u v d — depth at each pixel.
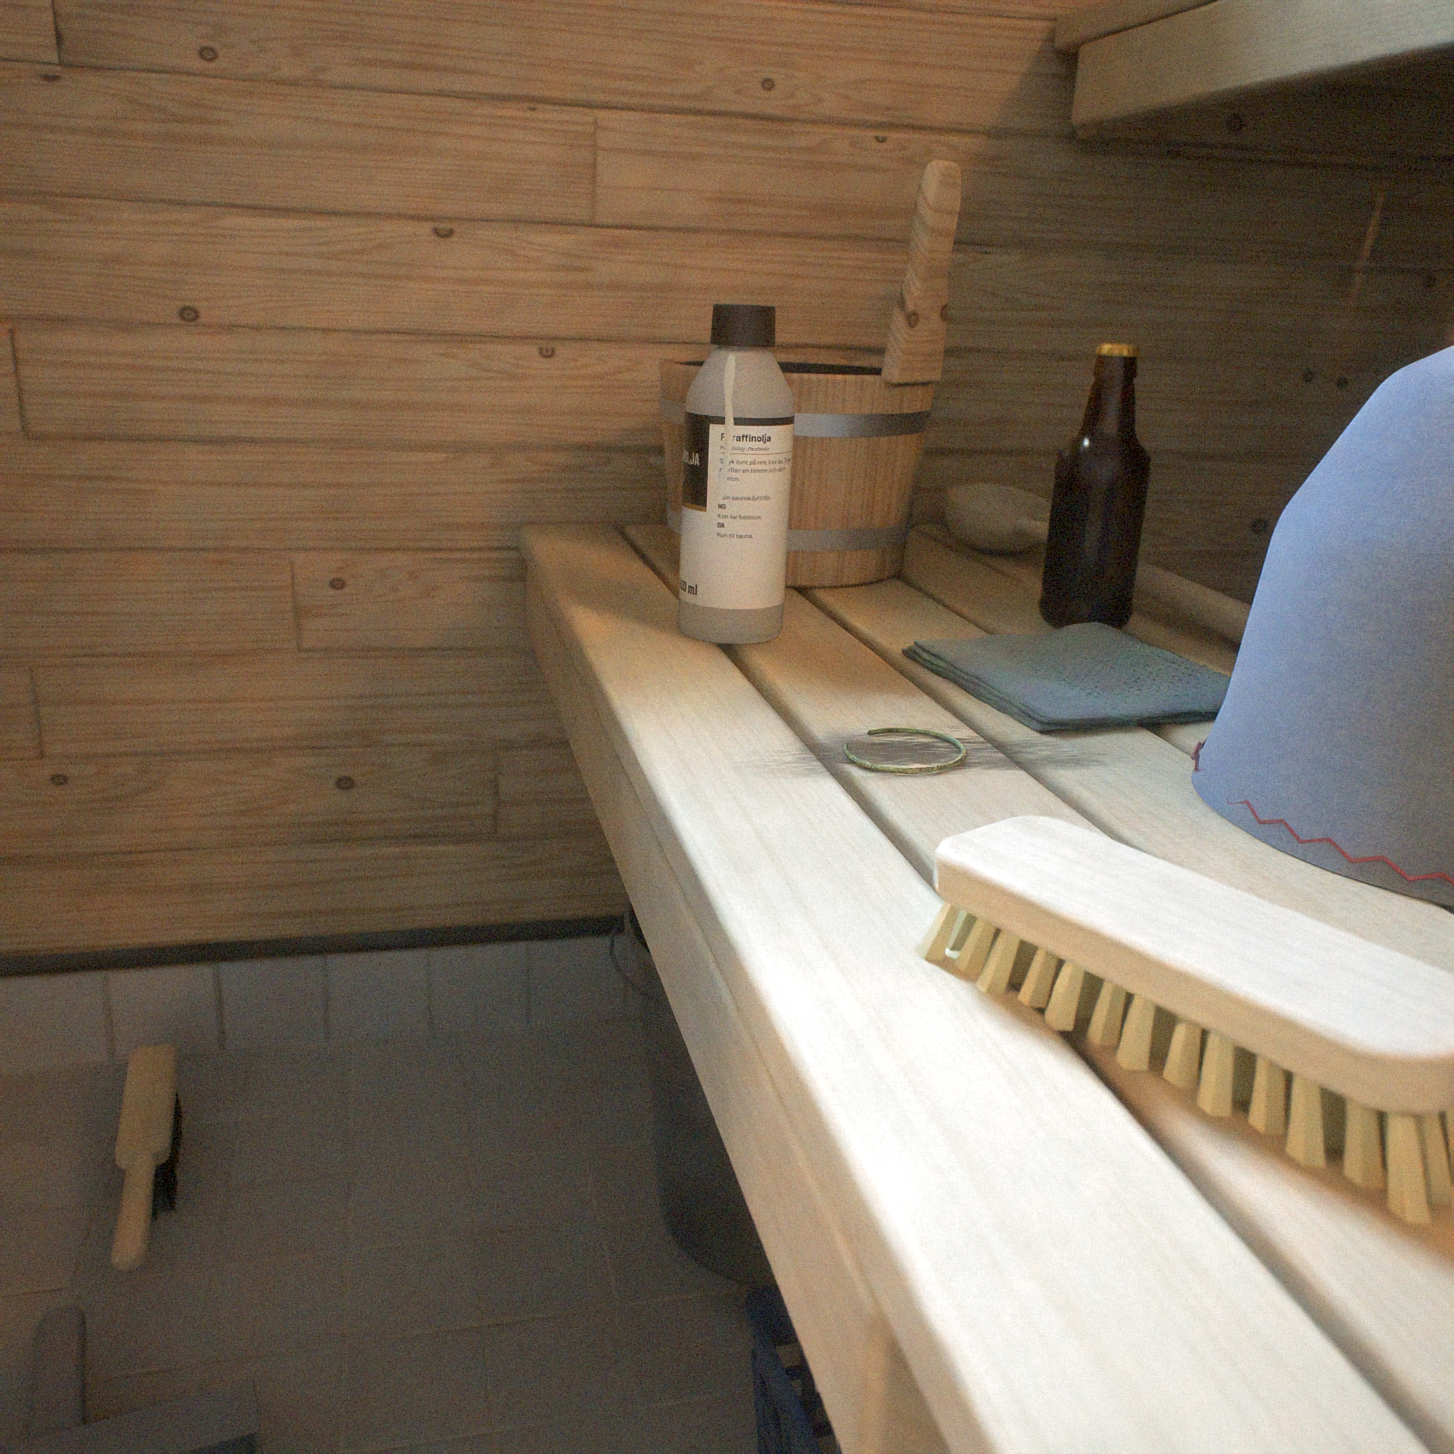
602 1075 1.348
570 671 0.923
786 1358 1.005
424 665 1.282
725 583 0.849
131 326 1.145
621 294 1.219
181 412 1.168
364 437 1.207
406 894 1.348
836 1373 0.382
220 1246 1.096
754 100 1.194
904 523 1.063
